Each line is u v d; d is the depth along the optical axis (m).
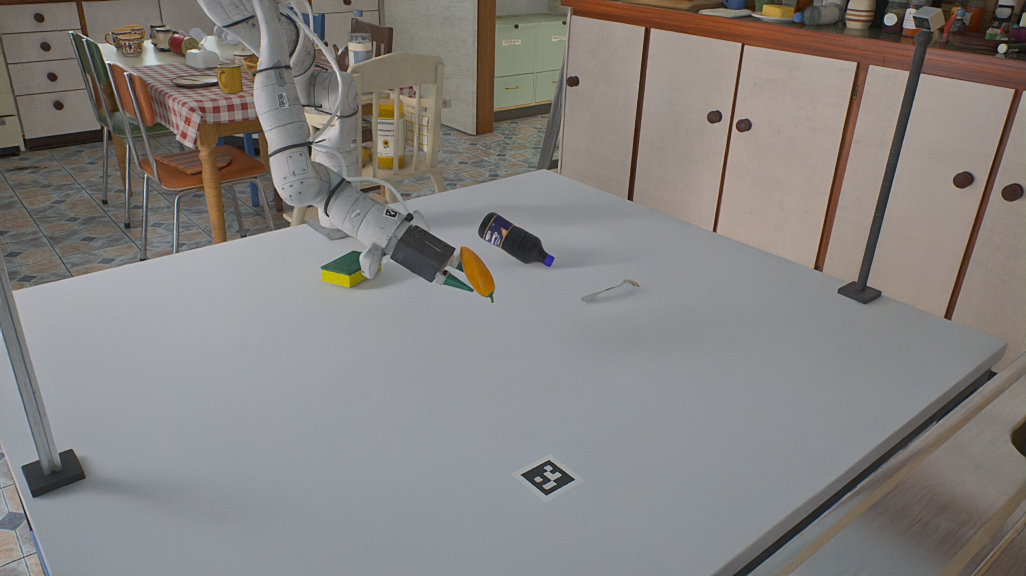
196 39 3.783
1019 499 0.860
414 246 1.203
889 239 2.637
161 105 2.818
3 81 4.306
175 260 1.550
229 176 2.935
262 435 1.048
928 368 1.260
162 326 1.308
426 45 5.365
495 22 5.011
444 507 0.933
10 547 1.800
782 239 2.965
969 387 1.322
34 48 4.404
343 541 0.877
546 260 1.562
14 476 0.958
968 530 0.808
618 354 1.271
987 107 2.297
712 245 1.708
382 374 1.195
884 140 2.563
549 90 5.744
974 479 0.883
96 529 0.881
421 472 0.990
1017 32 2.419
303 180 1.189
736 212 3.098
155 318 1.332
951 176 2.427
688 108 3.149
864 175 2.647
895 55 2.437
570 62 3.602
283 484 0.961
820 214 2.813
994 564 0.773
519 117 5.719
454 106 5.294
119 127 3.476
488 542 0.883
